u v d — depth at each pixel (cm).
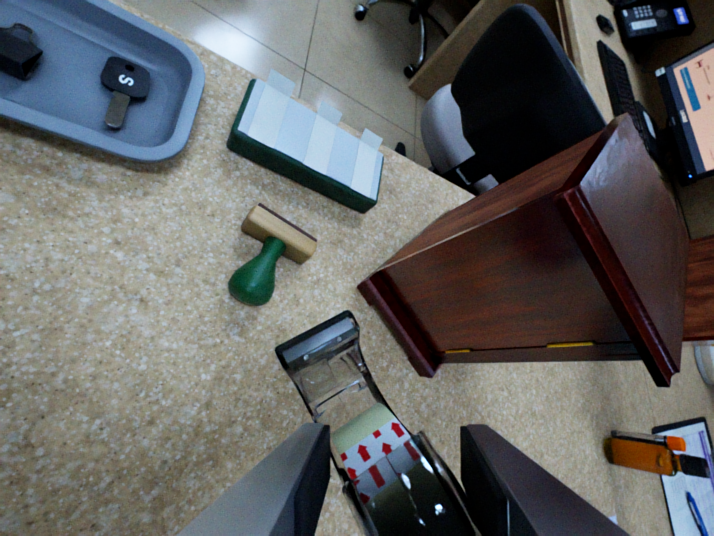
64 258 17.0
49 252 16.8
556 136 59.7
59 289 16.6
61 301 16.6
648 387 56.8
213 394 19.4
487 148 69.1
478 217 20.4
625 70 97.8
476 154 72.0
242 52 116.3
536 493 6.1
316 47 137.5
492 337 21.9
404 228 31.9
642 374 56.7
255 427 20.2
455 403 30.2
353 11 157.2
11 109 15.7
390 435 8.9
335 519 21.6
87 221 17.9
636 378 54.8
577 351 18.2
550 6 128.4
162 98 21.6
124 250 18.6
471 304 21.5
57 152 17.9
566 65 53.2
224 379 19.9
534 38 53.5
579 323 17.2
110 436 16.4
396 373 27.2
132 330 17.9
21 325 15.6
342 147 26.5
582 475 39.1
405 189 33.3
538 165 24.1
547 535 5.0
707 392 75.9
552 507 5.7
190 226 20.9
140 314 18.3
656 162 103.7
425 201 34.7
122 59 20.3
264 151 23.0
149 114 20.9
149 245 19.3
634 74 117.9
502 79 60.5
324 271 25.7
